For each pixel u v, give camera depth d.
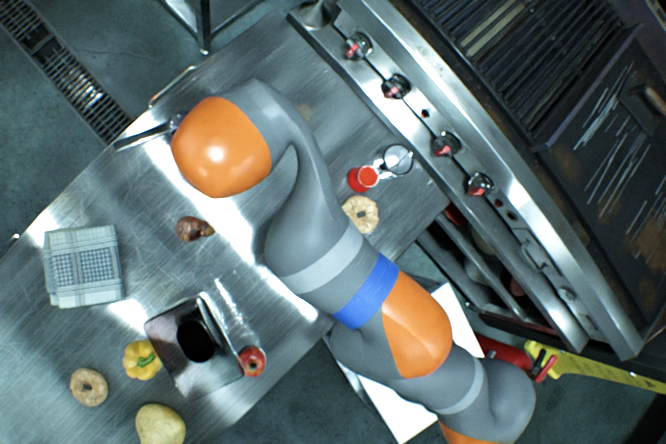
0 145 1.413
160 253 0.915
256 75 0.968
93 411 0.868
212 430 0.935
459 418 0.759
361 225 0.993
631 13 0.984
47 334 0.848
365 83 1.031
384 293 0.577
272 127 0.506
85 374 0.842
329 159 1.007
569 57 0.970
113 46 1.523
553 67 0.957
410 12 0.870
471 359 0.747
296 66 0.990
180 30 1.588
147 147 0.909
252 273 0.963
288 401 1.681
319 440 1.709
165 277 0.917
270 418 1.662
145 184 0.908
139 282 0.903
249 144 0.490
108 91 1.521
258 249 0.967
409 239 1.054
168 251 0.919
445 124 0.978
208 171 0.476
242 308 0.957
